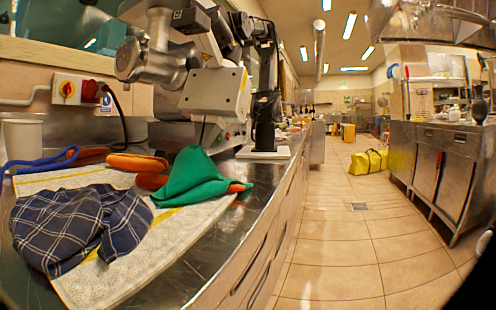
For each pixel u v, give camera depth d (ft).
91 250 0.300
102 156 1.451
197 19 0.705
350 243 2.891
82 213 0.362
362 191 5.527
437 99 7.990
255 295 0.912
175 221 0.565
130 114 2.567
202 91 0.984
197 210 0.662
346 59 18.527
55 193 0.454
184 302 0.222
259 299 1.016
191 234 0.491
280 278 2.371
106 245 0.264
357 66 20.902
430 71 7.654
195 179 0.771
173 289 0.259
